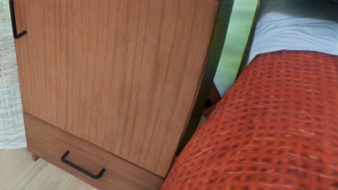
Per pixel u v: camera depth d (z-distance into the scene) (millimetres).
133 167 674
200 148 243
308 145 161
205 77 505
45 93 726
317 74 210
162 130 560
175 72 472
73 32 565
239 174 178
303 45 263
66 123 741
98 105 636
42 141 856
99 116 653
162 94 514
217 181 189
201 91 531
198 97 520
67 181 921
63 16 557
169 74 482
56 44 612
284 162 161
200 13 385
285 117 189
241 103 241
